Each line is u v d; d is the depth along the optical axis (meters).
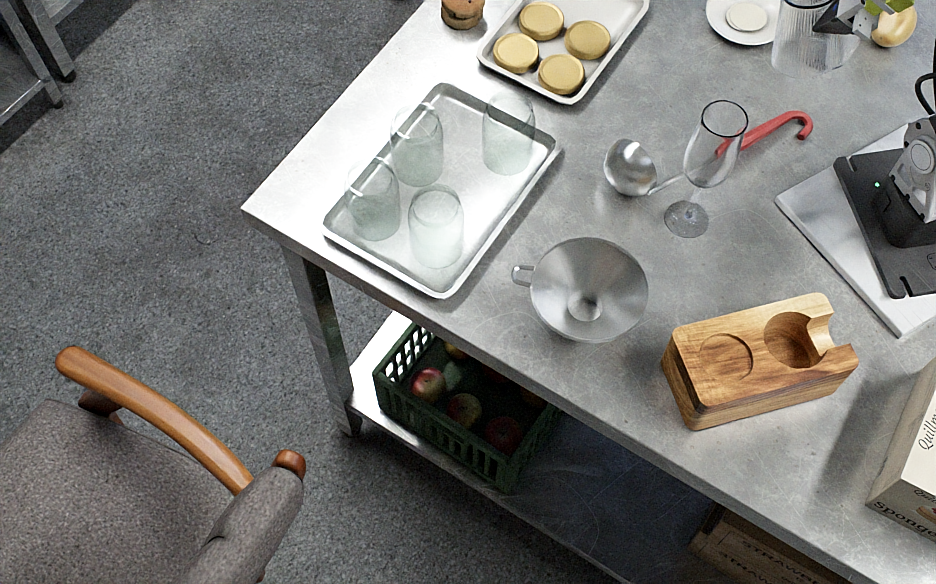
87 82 2.554
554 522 1.799
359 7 2.683
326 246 1.287
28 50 2.326
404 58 1.438
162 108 2.516
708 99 1.404
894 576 1.092
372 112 1.391
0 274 2.287
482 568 1.975
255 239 2.334
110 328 2.223
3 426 2.113
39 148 2.455
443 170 1.343
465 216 1.308
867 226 1.275
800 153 1.360
